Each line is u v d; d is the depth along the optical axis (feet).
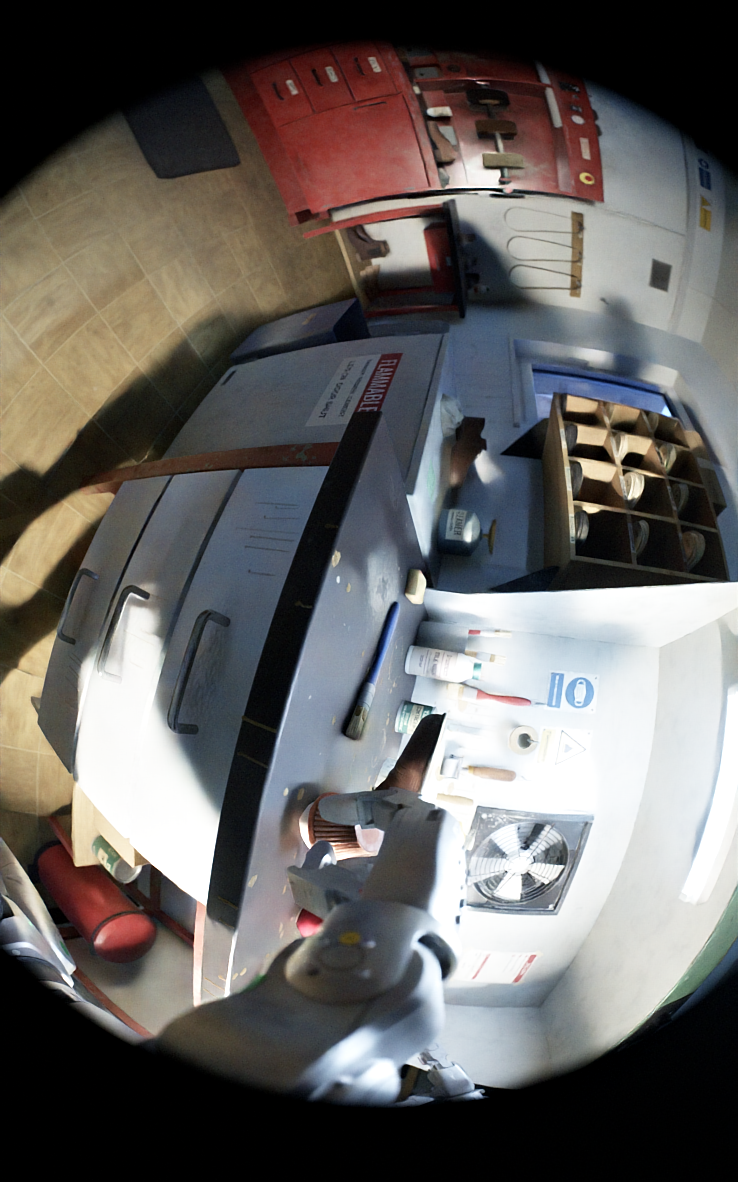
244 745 0.720
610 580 2.067
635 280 3.660
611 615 1.800
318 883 0.374
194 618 1.083
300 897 0.380
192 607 1.107
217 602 1.086
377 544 1.254
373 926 0.213
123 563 1.347
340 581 0.972
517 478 3.453
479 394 4.194
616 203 2.158
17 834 0.906
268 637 0.834
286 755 0.754
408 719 2.042
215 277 2.714
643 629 1.875
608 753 1.936
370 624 1.295
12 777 1.158
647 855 1.196
